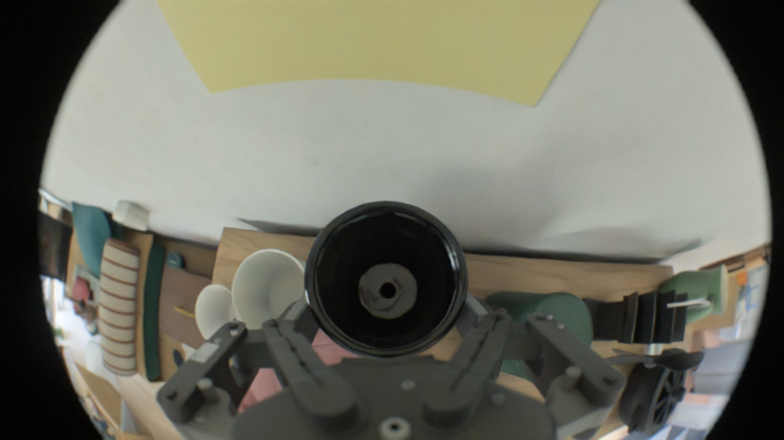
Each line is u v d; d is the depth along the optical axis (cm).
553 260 30.2
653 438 52.9
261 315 21.2
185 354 49.7
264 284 23.8
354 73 8.0
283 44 6.3
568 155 11.3
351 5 5.1
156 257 53.0
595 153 10.4
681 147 6.9
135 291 42.8
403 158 14.0
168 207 27.4
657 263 37.2
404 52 7.0
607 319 24.8
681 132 6.0
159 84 6.3
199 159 14.2
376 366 6.8
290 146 13.2
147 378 40.0
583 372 5.1
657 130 6.9
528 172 13.7
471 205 19.7
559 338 7.2
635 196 13.4
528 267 29.6
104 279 30.9
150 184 18.5
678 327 13.5
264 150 13.6
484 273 29.1
